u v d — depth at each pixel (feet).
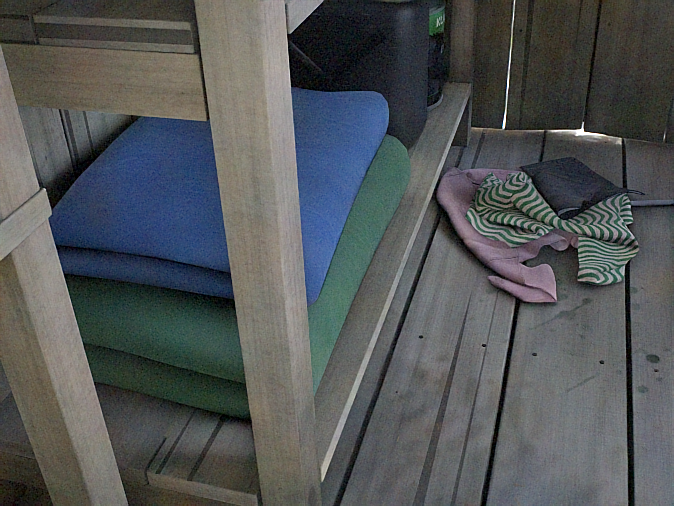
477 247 3.638
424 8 3.472
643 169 4.294
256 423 1.918
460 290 3.449
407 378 2.998
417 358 3.091
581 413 2.811
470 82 4.385
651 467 2.590
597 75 4.388
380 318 2.681
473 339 3.172
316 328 2.281
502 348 3.119
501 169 4.362
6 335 1.540
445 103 4.161
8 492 2.519
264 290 1.678
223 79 1.430
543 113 4.596
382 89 3.501
